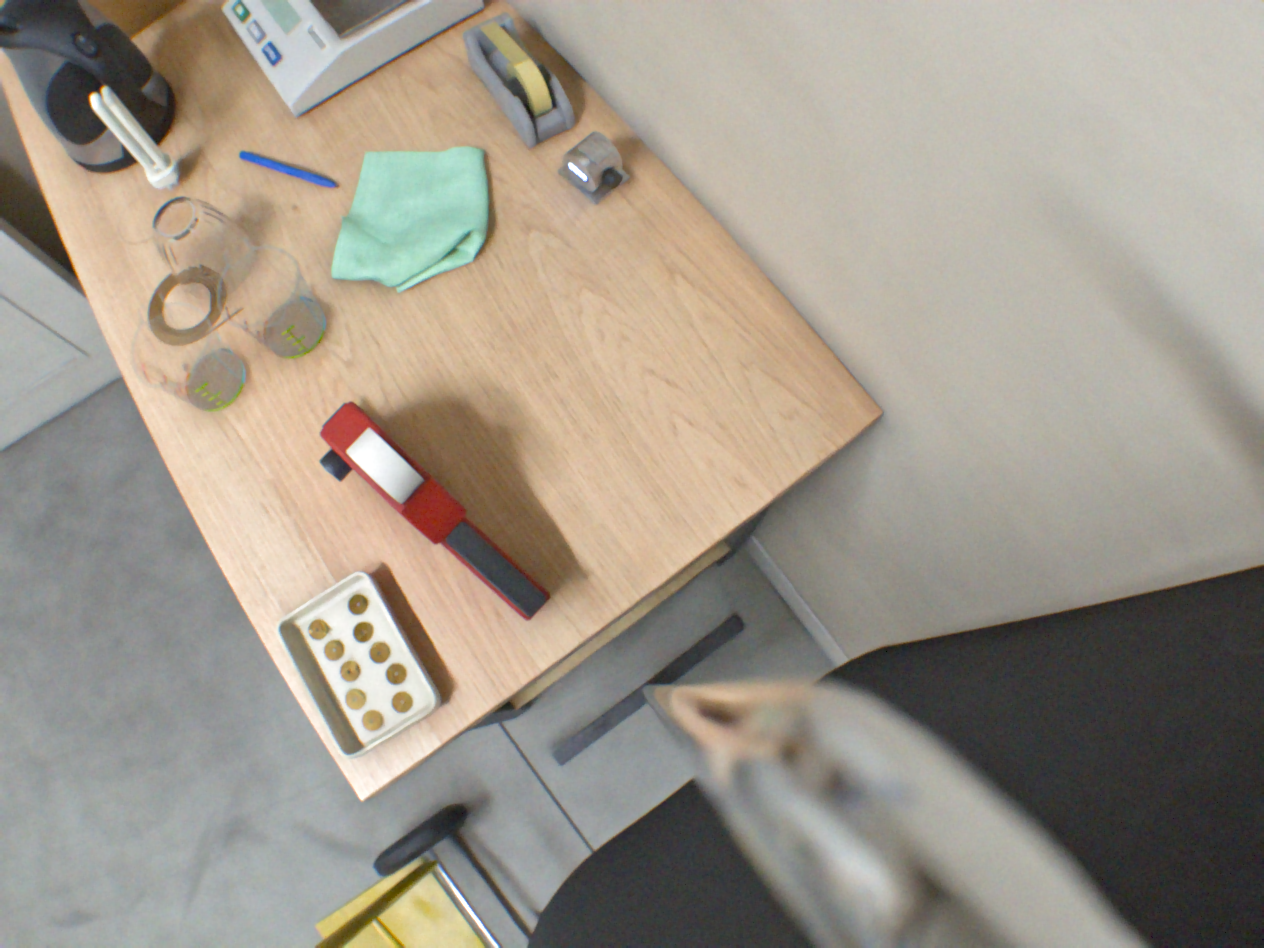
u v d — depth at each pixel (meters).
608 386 0.772
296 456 0.754
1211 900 0.179
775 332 0.786
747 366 0.777
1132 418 0.465
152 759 1.517
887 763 0.079
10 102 0.886
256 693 1.558
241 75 0.881
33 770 1.502
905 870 0.068
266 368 0.778
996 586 0.772
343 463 0.654
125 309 0.799
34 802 1.484
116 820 1.481
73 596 1.606
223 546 0.731
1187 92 0.302
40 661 1.567
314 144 0.850
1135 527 0.523
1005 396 0.576
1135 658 0.363
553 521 0.738
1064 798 0.294
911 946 0.064
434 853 1.385
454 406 0.767
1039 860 0.067
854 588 1.184
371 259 0.791
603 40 0.767
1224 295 0.350
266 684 1.563
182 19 0.912
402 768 0.679
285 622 0.696
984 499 0.694
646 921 0.556
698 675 1.572
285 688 1.562
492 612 0.716
